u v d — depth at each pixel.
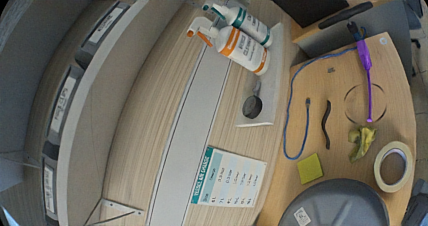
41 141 0.189
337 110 0.347
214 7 0.353
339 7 0.342
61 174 0.094
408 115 0.121
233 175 0.429
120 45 0.156
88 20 0.265
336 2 0.329
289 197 0.393
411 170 0.082
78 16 0.240
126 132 0.317
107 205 0.262
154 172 0.337
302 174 0.380
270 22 0.605
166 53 0.377
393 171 0.135
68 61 0.243
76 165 0.122
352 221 0.147
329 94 0.387
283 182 0.441
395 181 0.119
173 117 0.370
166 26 0.381
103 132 0.216
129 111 0.324
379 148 0.193
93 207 0.198
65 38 0.230
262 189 0.480
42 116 0.197
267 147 0.503
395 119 0.162
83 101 0.118
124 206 0.283
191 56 0.409
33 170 0.154
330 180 0.263
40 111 0.193
